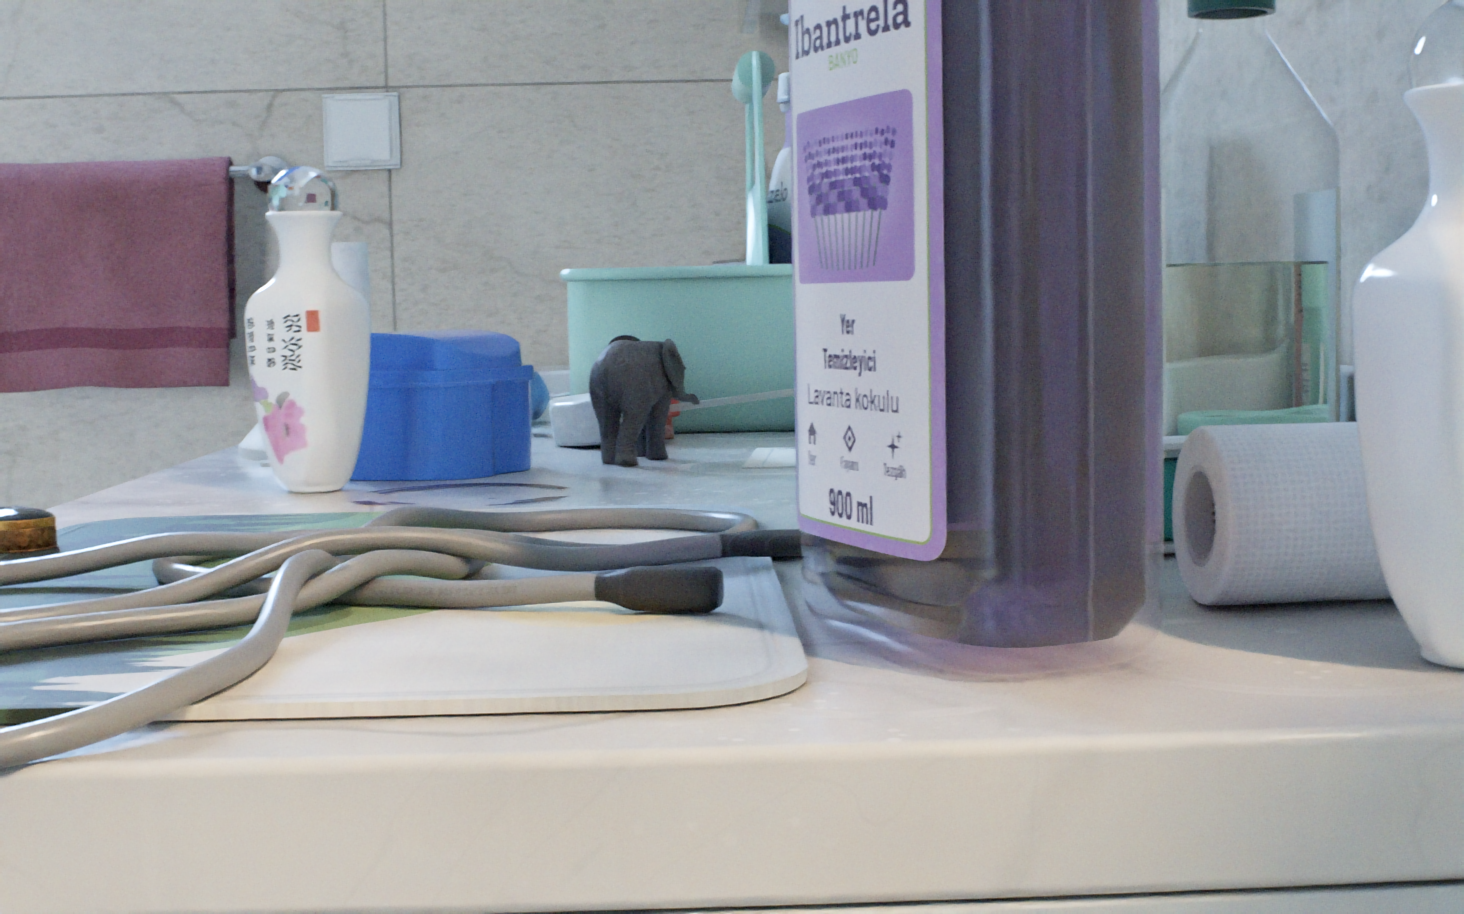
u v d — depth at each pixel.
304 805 0.324
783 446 0.974
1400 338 0.371
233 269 2.216
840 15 0.397
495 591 0.452
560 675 0.374
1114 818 0.329
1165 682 0.372
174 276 2.184
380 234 2.278
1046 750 0.327
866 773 0.327
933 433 0.375
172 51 2.250
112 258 2.173
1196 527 0.468
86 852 0.324
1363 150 0.650
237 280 2.278
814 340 0.419
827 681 0.381
